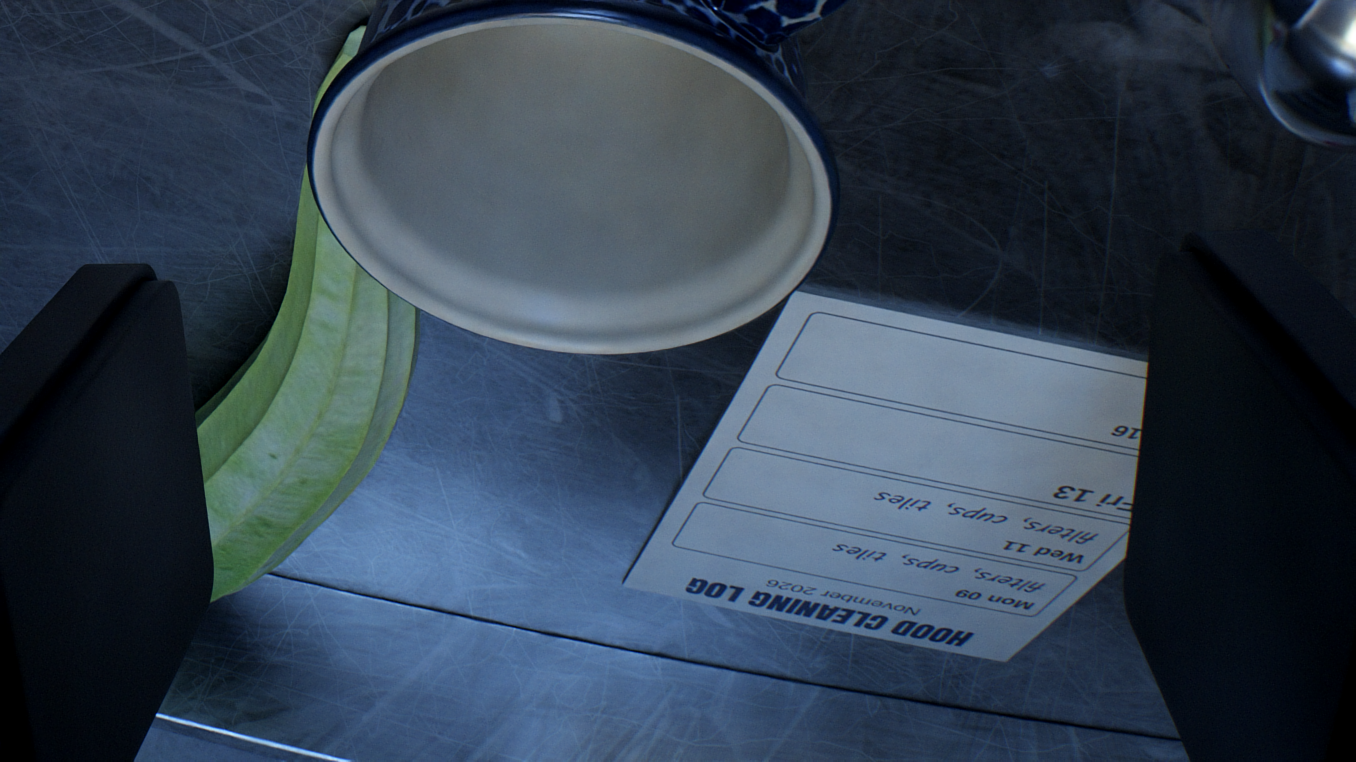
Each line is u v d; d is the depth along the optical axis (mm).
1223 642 77
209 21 365
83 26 380
